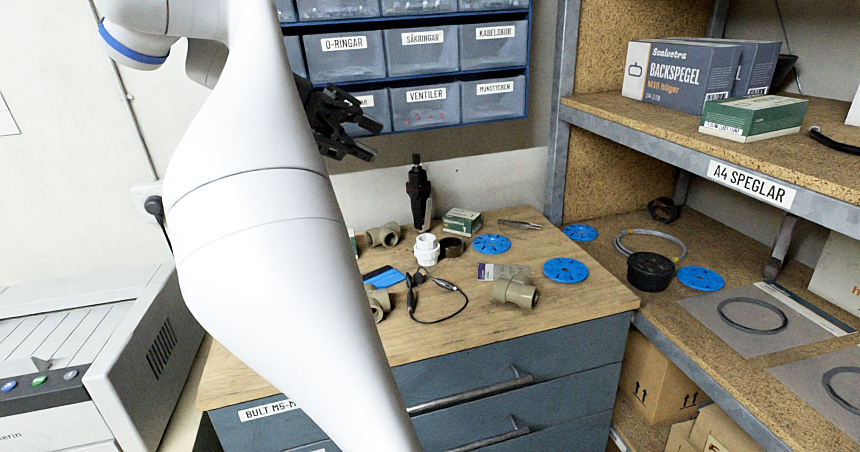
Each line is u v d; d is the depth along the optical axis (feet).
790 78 3.117
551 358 2.641
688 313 2.748
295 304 0.644
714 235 3.616
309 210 0.720
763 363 2.347
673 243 3.535
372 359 0.674
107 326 2.658
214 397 2.089
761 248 3.395
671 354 2.608
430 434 2.644
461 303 2.650
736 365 2.344
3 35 2.511
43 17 2.524
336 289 0.687
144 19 0.918
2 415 2.060
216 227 0.661
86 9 2.560
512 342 2.491
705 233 3.654
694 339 2.538
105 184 2.986
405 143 3.431
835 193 1.610
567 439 3.055
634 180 3.982
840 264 2.680
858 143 2.002
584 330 2.611
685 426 2.963
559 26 3.200
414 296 2.741
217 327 0.669
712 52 2.430
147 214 3.013
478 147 3.613
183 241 0.682
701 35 3.524
